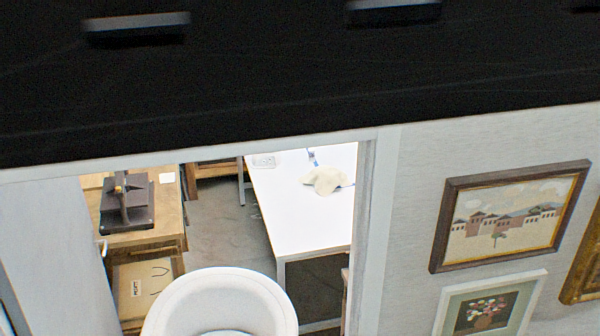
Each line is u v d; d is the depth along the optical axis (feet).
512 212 5.320
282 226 9.903
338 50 0.359
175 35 0.416
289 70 0.358
